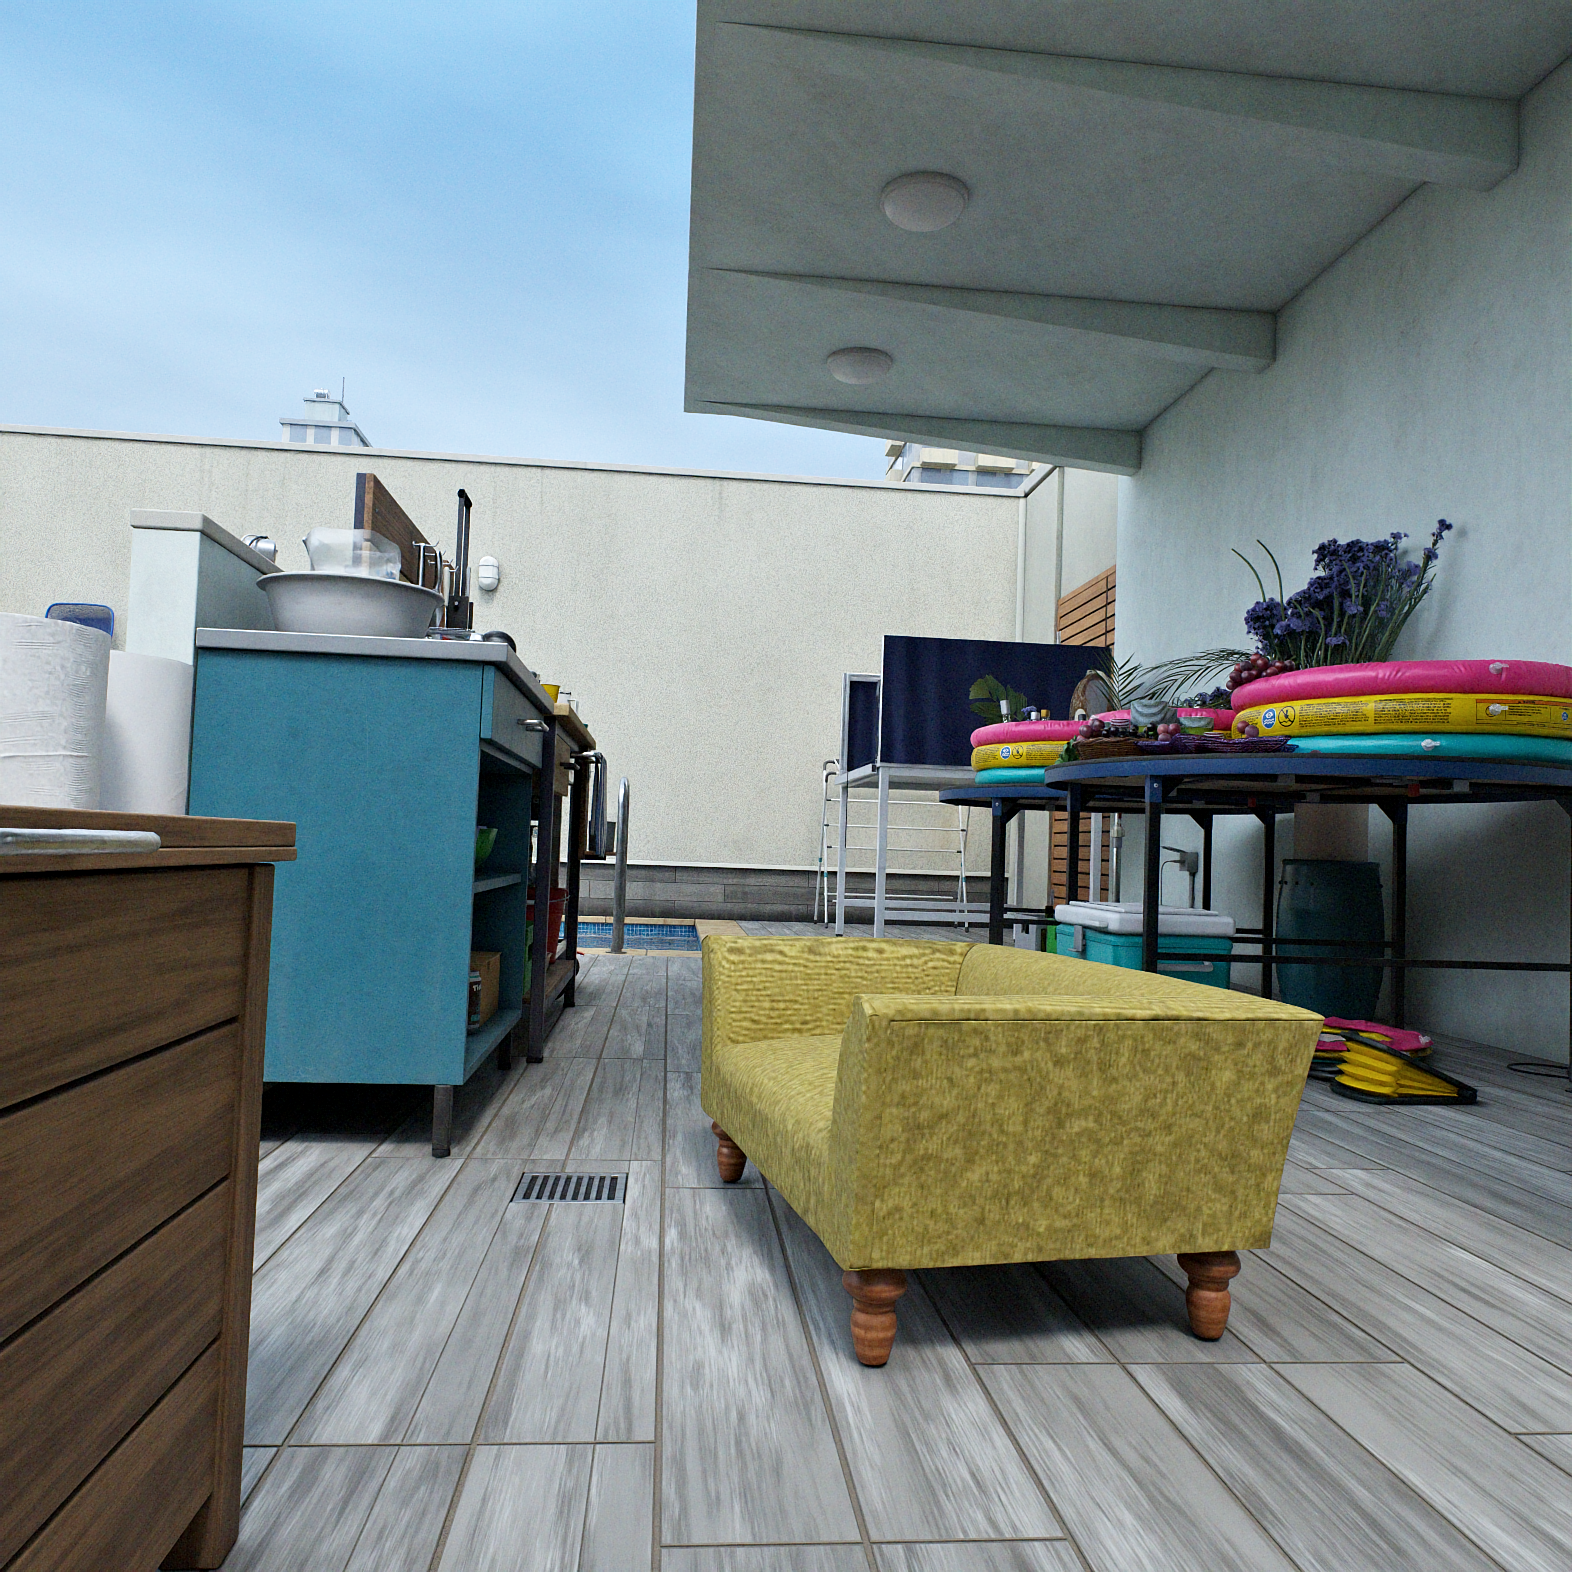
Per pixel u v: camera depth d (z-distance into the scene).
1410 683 2.727
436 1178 1.754
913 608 8.363
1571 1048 2.791
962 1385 1.132
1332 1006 3.780
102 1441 0.641
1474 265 3.718
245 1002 0.825
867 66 3.438
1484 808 3.572
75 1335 0.607
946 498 8.418
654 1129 2.104
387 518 2.839
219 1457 0.811
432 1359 1.147
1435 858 3.791
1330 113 3.485
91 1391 0.626
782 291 4.864
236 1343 0.826
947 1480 0.959
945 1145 1.135
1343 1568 0.858
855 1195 1.119
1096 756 3.037
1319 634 4.136
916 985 1.839
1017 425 6.320
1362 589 3.747
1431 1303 1.391
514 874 2.525
